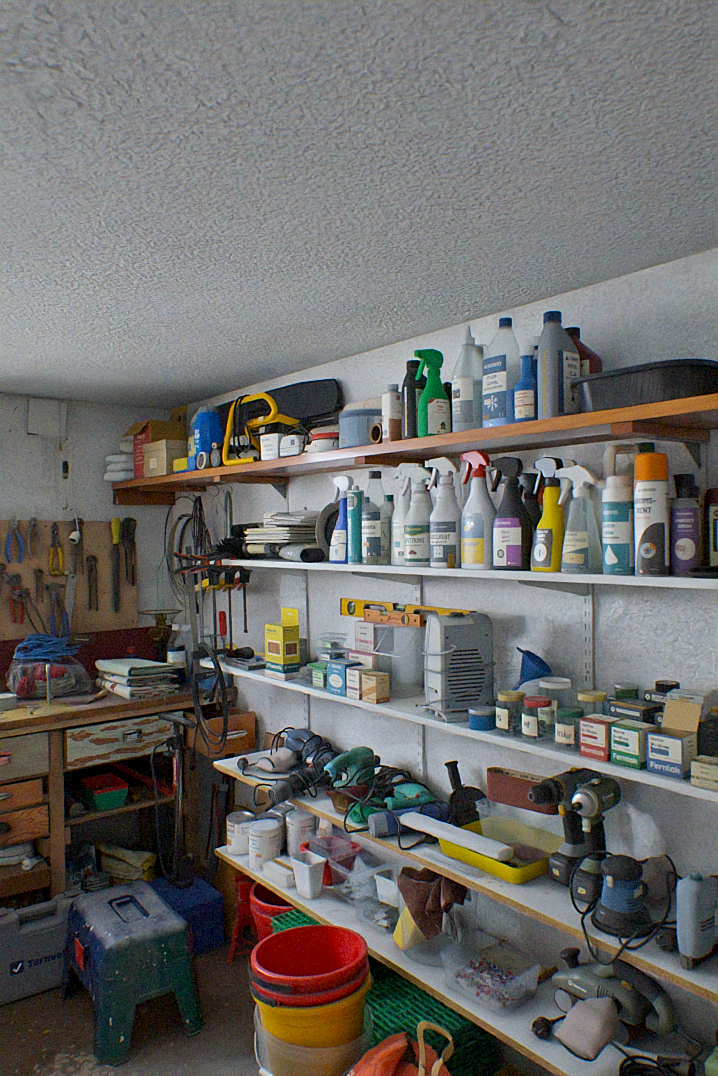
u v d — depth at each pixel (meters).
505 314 2.178
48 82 1.046
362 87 1.069
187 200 1.424
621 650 1.914
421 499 2.095
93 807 3.140
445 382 2.290
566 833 1.881
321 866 2.500
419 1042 1.745
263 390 3.168
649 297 1.838
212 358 2.729
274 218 1.512
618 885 1.637
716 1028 1.746
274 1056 1.958
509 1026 1.841
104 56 0.991
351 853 2.596
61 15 0.911
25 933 2.631
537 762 2.122
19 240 1.618
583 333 1.981
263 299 2.043
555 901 1.776
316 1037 1.913
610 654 1.938
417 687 2.443
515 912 2.192
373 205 1.458
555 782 1.837
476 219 1.531
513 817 2.191
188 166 1.292
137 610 3.731
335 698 2.350
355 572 2.306
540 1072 2.134
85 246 1.653
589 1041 1.659
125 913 2.586
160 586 3.801
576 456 2.005
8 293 2.000
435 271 1.837
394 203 1.450
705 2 0.905
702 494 1.743
